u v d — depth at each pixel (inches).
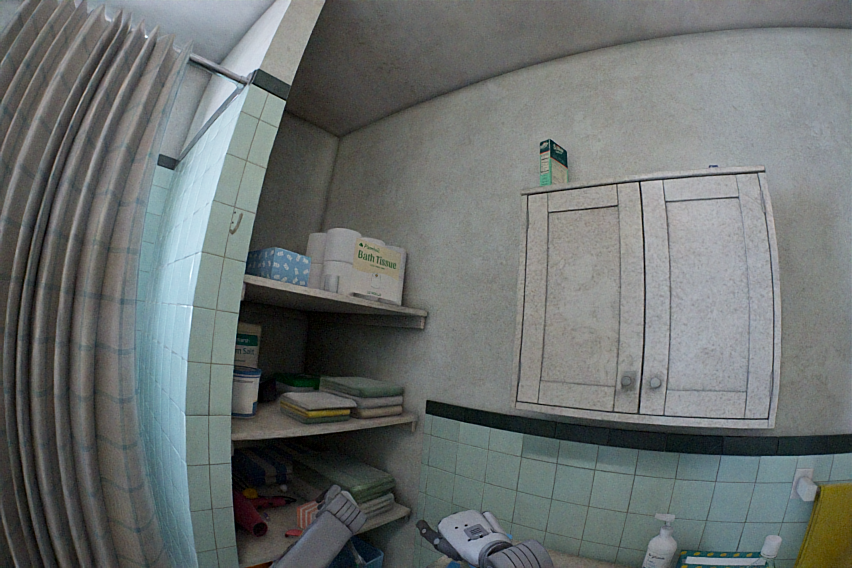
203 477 23.10
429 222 52.59
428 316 49.75
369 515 40.72
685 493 26.93
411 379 49.62
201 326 24.56
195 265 25.19
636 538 28.48
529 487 36.79
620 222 30.17
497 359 42.59
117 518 16.60
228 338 26.44
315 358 63.43
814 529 15.55
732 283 23.68
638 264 28.69
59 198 14.56
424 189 54.39
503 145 47.23
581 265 32.06
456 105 53.78
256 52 30.64
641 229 28.92
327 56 46.84
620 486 31.07
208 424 24.32
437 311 49.00
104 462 17.27
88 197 16.47
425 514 43.94
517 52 44.20
